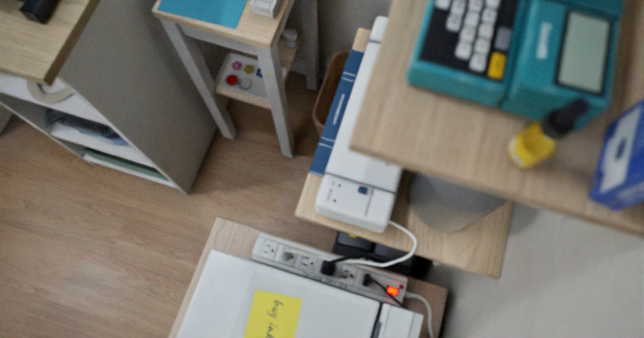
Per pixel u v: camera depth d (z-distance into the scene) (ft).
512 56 1.195
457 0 1.244
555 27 1.162
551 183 1.200
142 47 3.676
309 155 5.752
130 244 5.347
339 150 2.243
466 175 1.202
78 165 5.644
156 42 3.857
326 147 2.347
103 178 5.597
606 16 1.179
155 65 3.948
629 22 1.370
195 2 3.468
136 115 3.884
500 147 1.230
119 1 3.230
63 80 2.936
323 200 2.139
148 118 4.093
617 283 1.293
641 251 1.229
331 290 2.383
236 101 5.972
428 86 1.246
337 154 2.237
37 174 5.595
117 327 5.051
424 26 1.219
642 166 0.994
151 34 3.748
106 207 5.482
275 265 2.873
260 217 5.484
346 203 2.137
